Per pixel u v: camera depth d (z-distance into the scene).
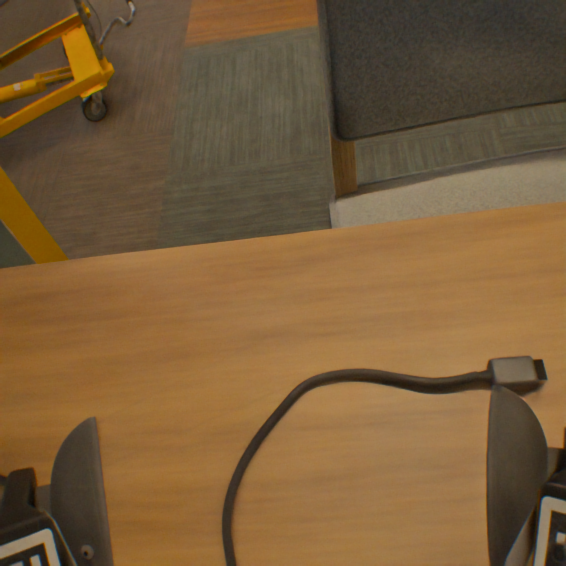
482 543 0.294
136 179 1.575
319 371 0.362
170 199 1.511
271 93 1.678
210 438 0.351
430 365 0.352
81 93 1.654
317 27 1.817
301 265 0.410
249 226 1.413
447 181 0.755
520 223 0.398
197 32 1.919
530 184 0.733
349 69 0.632
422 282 0.385
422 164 1.426
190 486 0.337
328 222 1.377
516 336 0.353
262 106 1.653
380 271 0.396
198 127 1.651
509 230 0.396
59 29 1.866
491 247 0.391
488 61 0.635
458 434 0.327
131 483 0.344
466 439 0.324
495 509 0.110
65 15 2.166
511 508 0.110
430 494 0.312
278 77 1.713
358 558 0.301
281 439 0.342
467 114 0.694
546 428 0.320
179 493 0.336
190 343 0.390
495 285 0.375
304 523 0.315
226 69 1.778
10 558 0.093
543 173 0.740
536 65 0.640
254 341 0.382
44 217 1.556
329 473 0.327
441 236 0.403
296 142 1.548
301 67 1.720
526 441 0.115
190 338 0.392
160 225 1.466
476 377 0.334
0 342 0.419
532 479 0.112
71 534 0.114
